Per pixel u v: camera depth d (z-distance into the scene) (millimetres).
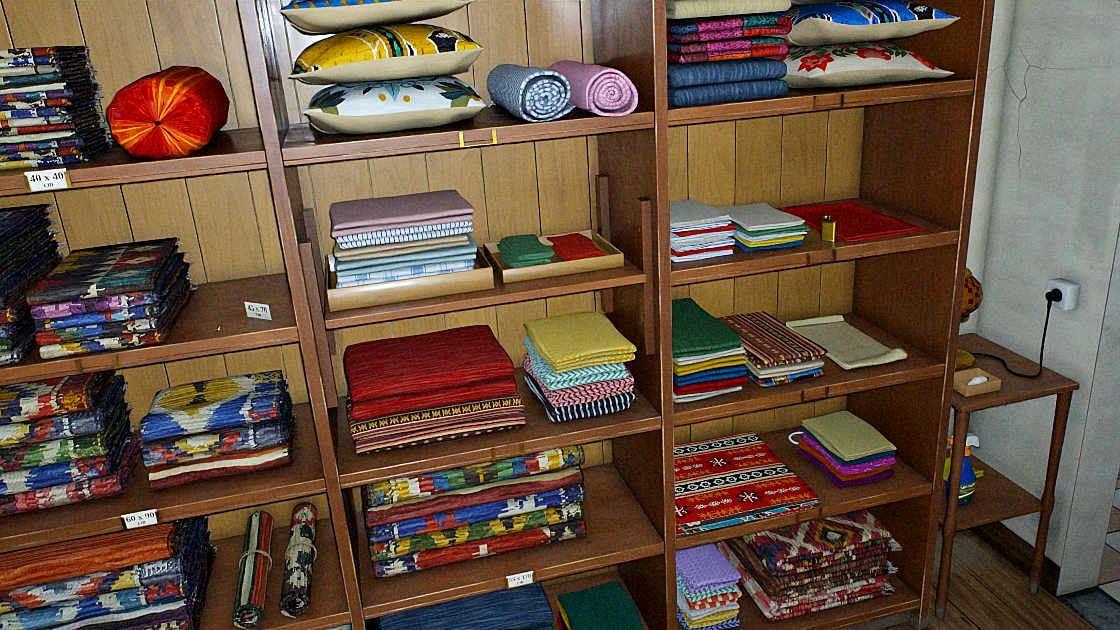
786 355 2113
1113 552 2736
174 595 1857
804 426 2456
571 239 2068
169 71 1662
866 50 1912
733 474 2340
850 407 2645
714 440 2534
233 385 1946
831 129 2347
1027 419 2566
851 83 1904
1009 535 2708
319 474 1850
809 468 2409
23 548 1711
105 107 1871
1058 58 2263
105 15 1814
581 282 1858
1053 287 2342
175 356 1666
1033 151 2392
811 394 2095
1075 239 2296
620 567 2603
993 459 2736
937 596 2485
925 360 2201
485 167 2132
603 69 1720
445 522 2037
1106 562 2692
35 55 1520
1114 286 2219
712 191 2314
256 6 1518
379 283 1787
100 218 1940
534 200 2192
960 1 1936
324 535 2251
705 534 2151
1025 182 2437
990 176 2546
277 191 1611
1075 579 2557
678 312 2235
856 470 2287
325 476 1826
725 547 2615
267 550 2118
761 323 2325
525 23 2051
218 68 1904
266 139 1576
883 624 2476
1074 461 2413
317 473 1854
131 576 1815
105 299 1607
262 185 2008
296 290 1681
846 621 2382
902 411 2383
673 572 2159
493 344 2050
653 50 1713
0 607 1759
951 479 2346
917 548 2410
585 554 2100
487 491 2037
